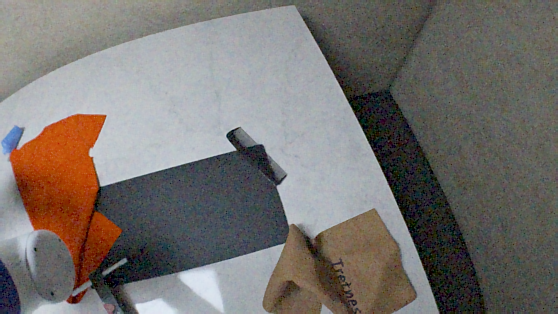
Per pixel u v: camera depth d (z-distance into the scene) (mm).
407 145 1476
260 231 522
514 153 829
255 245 510
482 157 1017
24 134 621
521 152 791
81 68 723
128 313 435
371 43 1198
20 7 500
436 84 1199
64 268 275
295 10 825
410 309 459
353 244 509
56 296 237
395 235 523
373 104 1595
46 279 231
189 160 590
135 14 749
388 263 465
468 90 1005
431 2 1013
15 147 602
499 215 960
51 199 537
